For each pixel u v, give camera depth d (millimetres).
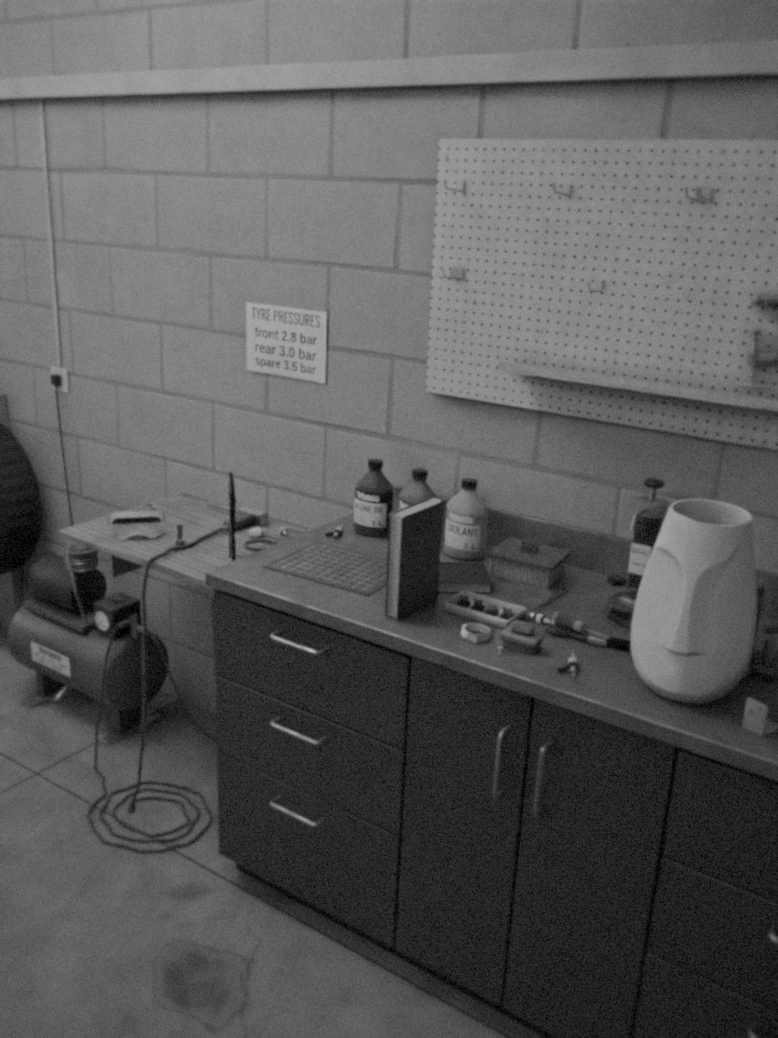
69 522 3580
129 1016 2133
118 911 2441
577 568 2386
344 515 2809
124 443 3290
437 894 2109
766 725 1684
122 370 3206
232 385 2937
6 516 3404
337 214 2565
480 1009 2192
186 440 3112
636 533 2143
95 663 3080
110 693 3064
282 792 2320
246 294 2815
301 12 2476
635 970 1857
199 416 3051
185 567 2551
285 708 2241
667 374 2139
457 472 2551
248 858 2458
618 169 2090
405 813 2104
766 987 1705
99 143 3006
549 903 1937
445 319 2427
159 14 2743
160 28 2754
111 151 2985
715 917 1729
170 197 2892
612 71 2041
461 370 2437
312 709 2190
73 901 2468
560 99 2150
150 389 3152
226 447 3017
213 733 3261
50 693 3433
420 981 2263
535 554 2290
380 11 2348
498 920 2026
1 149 3281
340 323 2646
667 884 1769
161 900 2485
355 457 2732
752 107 1934
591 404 2260
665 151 2026
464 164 2294
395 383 2591
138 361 3151
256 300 2799
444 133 2330
